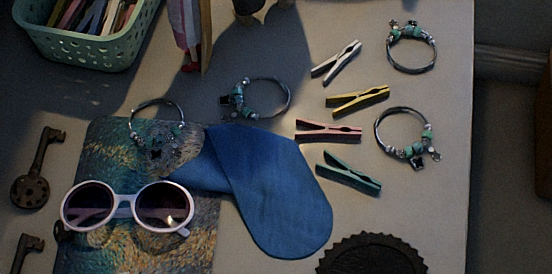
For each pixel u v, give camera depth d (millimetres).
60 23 851
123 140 814
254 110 839
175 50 883
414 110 831
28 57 878
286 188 778
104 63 838
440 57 881
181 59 876
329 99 836
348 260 744
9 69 869
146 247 748
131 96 848
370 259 745
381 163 804
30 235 748
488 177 1824
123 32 789
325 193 785
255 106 842
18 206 764
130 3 896
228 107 841
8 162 801
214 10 916
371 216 771
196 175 776
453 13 918
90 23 877
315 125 818
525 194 1799
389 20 910
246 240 756
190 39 792
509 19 1783
